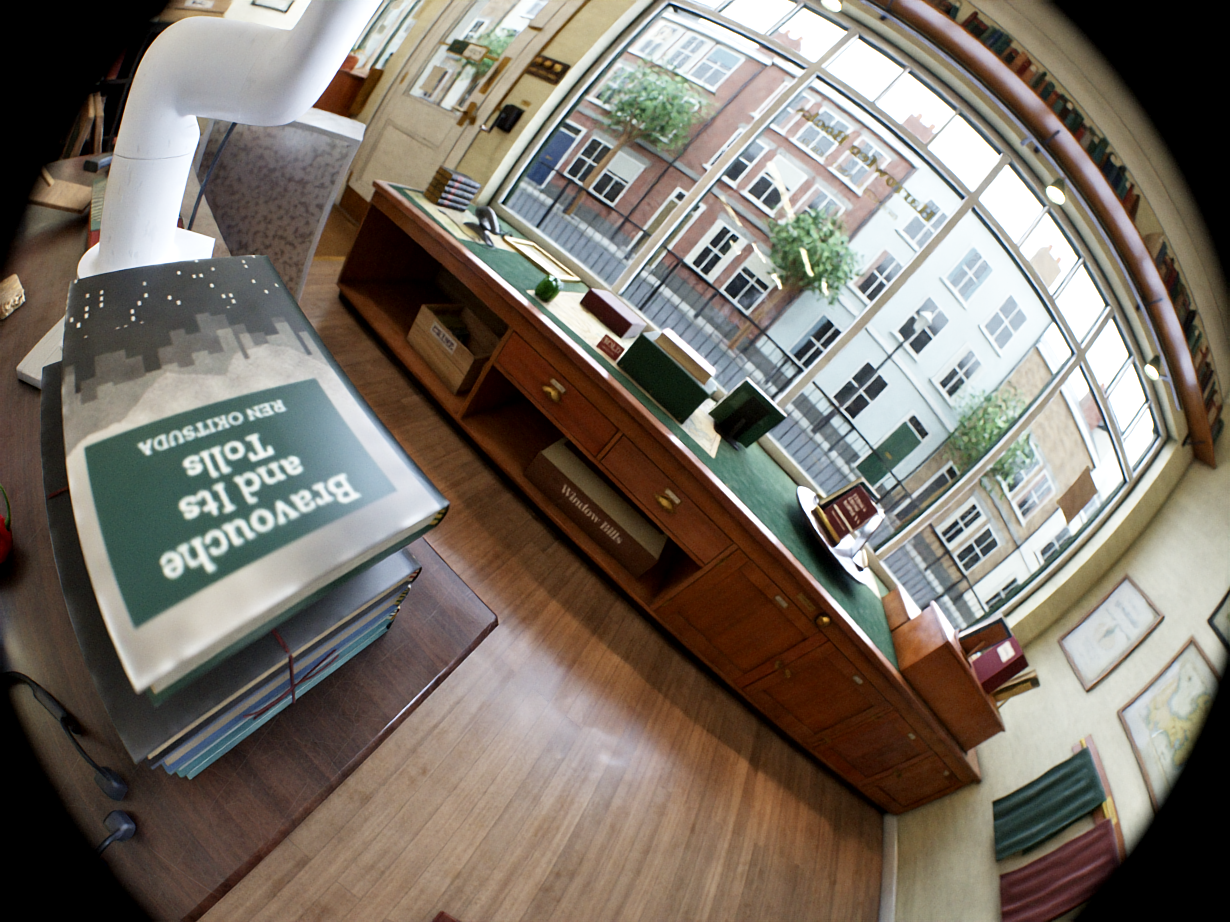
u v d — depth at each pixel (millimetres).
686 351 1309
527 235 1969
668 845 887
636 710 1214
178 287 118
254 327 146
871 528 1395
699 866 866
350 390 169
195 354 113
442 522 1265
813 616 1239
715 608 1377
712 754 1243
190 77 72
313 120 666
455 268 1313
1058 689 1053
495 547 1340
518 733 936
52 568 76
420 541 315
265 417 127
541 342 1287
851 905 900
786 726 1430
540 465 1493
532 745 932
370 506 139
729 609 1358
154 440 84
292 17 1177
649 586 1557
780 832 1101
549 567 1433
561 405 1335
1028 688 1026
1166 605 587
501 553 1339
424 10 1575
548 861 701
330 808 522
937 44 688
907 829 1248
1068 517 1313
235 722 114
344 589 161
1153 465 883
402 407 1480
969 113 910
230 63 86
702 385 1309
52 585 72
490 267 1292
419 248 1831
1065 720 889
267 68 108
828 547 1298
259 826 105
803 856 1047
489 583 1226
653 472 1291
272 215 756
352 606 159
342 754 170
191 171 354
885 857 1185
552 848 735
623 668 1313
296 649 128
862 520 1322
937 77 894
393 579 182
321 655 169
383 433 167
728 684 1510
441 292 2126
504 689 1007
